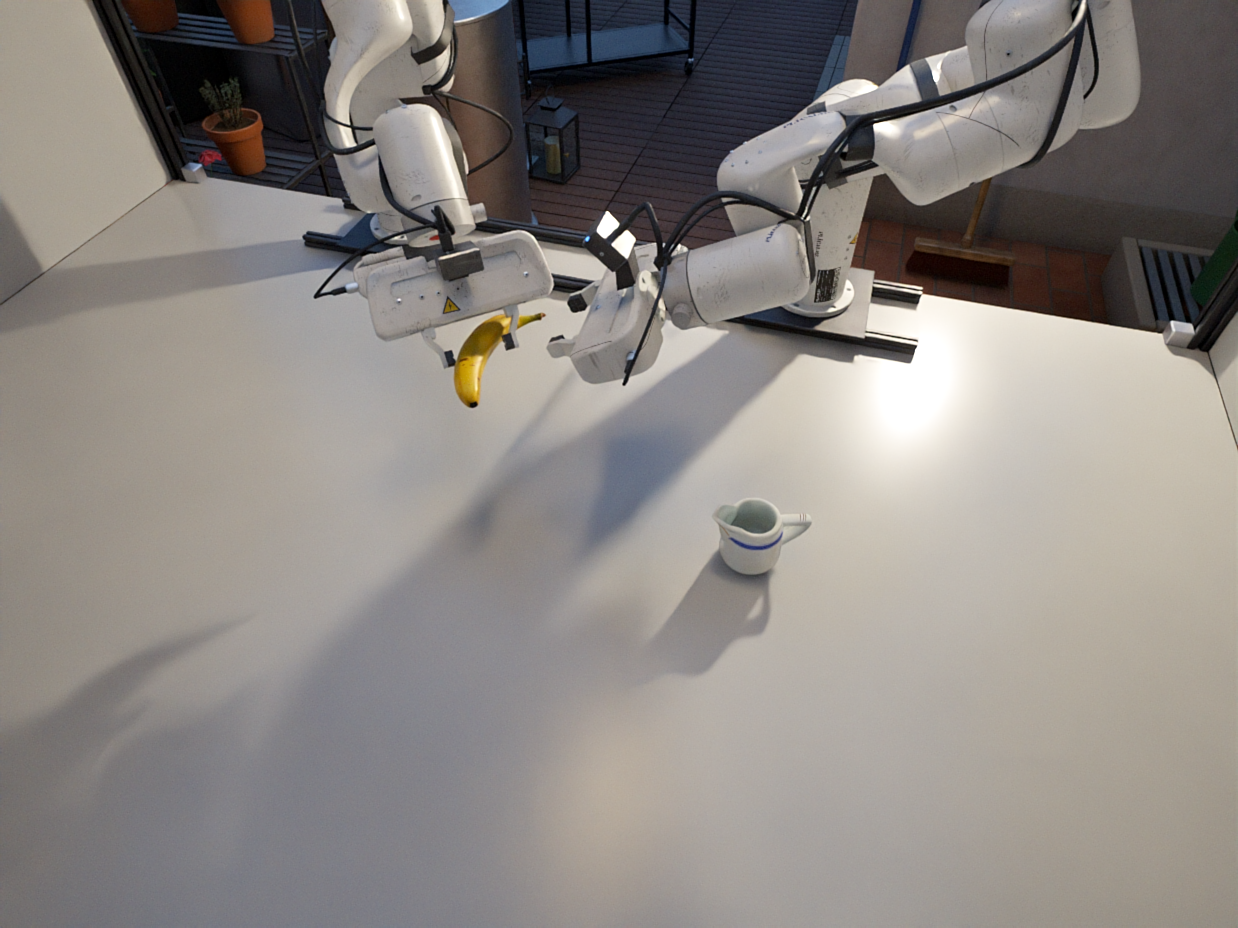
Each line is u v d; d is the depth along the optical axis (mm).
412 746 766
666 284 764
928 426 1061
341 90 845
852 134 713
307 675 818
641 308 759
